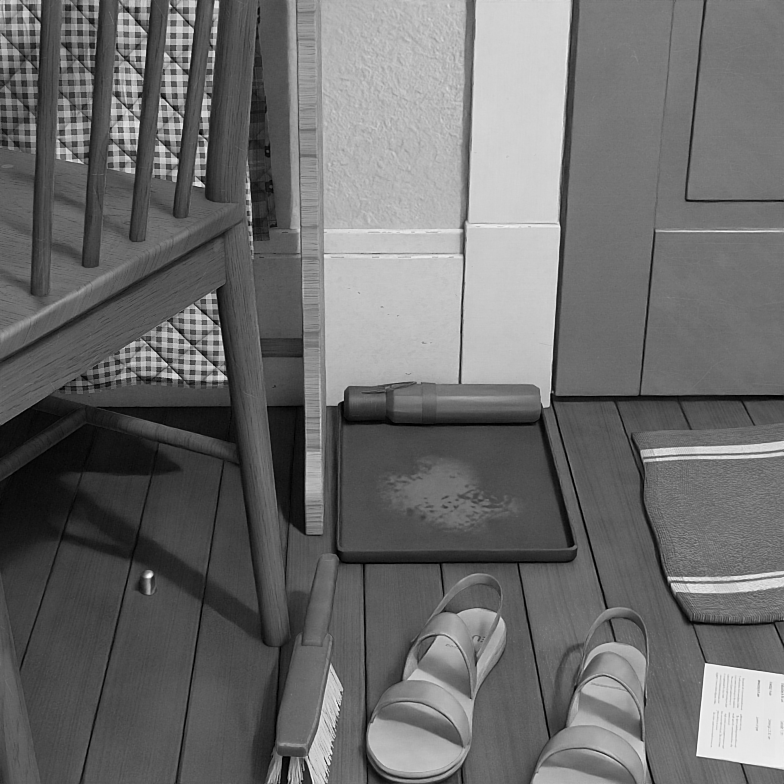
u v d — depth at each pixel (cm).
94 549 166.3
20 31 145.3
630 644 151.5
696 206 187.5
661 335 194.2
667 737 138.8
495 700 143.4
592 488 179.1
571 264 189.5
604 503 176.0
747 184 185.9
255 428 140.6
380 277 189.5
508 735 138.8
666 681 146.2
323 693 135.2
